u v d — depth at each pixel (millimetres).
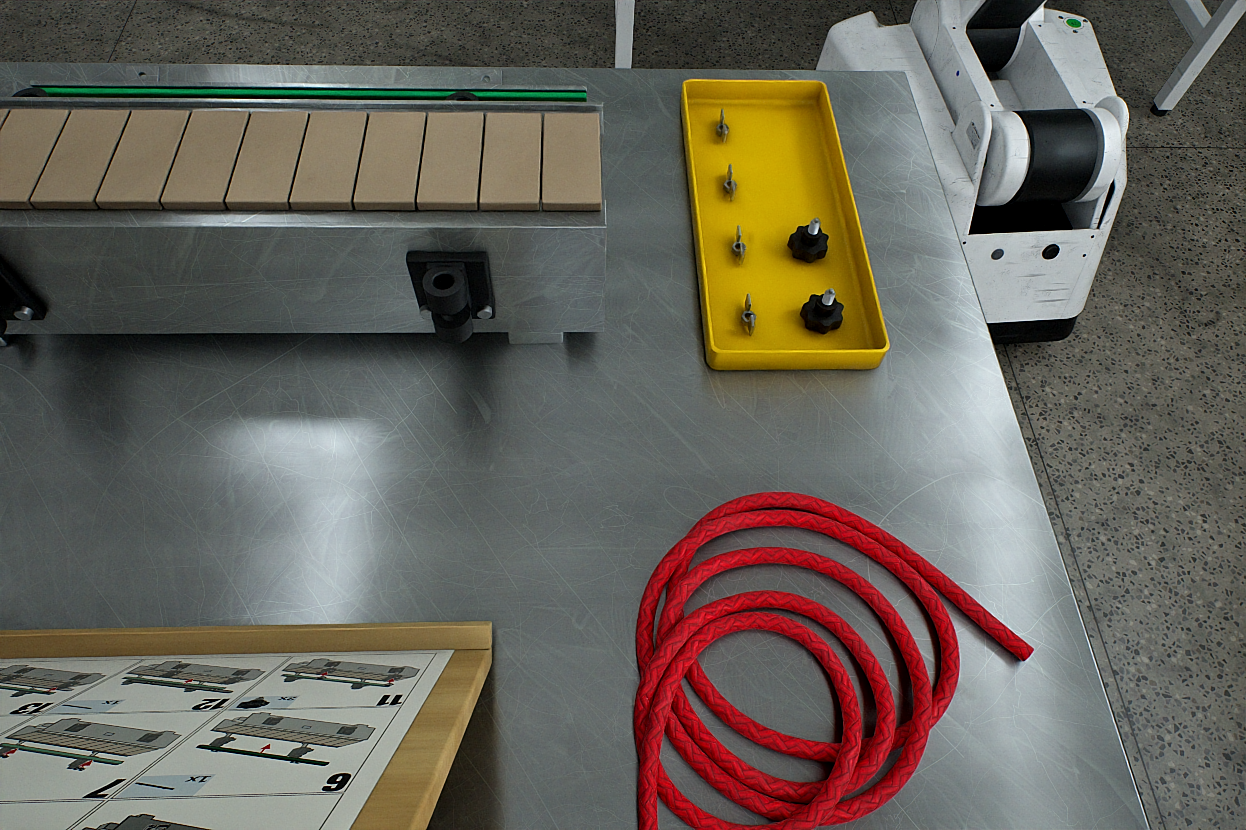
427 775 295
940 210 684
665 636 476
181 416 559
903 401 584
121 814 266
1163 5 2321
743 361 580
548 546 519
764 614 491
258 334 596
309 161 505
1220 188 1942
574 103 548
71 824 259
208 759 310
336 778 292
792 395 584
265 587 499
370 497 532
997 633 491
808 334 609
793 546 525
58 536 512
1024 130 1320
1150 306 1747
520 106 547
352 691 389
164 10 2157
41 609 488
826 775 455
